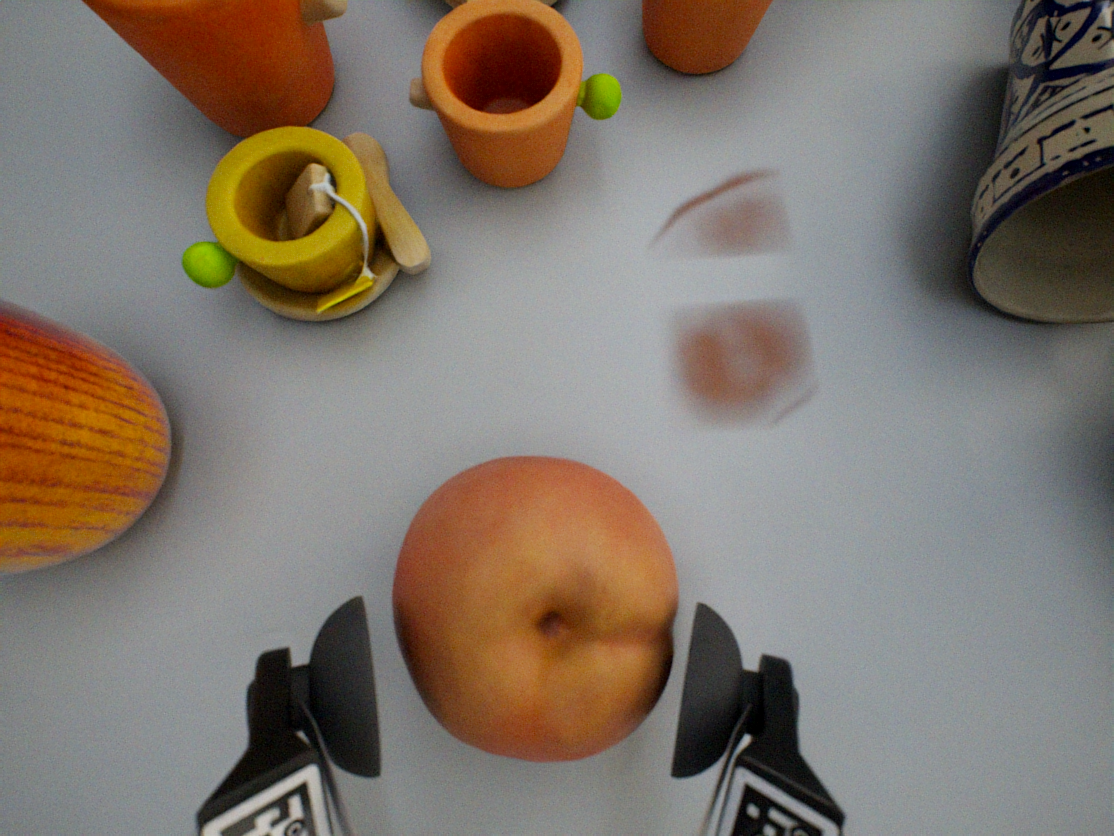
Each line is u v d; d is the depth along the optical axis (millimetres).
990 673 189
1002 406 209
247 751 101
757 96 239
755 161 232
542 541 122
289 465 206
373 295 211
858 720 186
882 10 249
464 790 182
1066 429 207
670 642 144
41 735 186
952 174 231
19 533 150
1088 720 186
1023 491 202
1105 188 212
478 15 200
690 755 121
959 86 240
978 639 192
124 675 190
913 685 189
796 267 222
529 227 226
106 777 184
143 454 178
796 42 245
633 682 127
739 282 221
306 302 210
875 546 199
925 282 220
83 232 227
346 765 120
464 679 122
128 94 241
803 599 195
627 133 236
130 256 224
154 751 185
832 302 219
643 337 216
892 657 191
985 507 201
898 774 183
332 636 124
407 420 209
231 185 190
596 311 218
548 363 214
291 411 210
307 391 212
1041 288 214
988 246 211
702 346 215
